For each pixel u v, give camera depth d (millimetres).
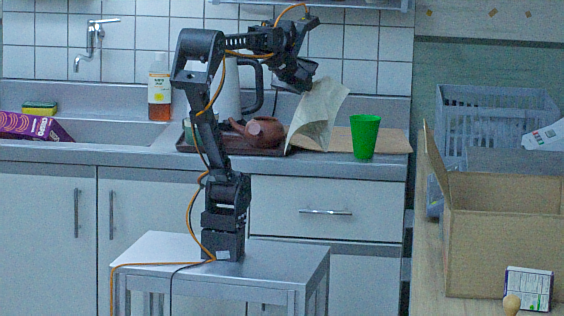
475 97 4131
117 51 4196
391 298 3777
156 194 3777
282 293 3141
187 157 3734
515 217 2604
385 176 3694
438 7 4085
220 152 3189
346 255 3763
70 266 3845
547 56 4084
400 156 3792
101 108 4215
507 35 4082
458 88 3957
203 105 3069
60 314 3878
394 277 3763
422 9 4090
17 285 3872
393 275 3762
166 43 4177
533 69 4096
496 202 2924
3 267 3865
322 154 3787
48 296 3870
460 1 4075
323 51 4138
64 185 3797
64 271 3850
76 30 4195
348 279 3777
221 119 3984
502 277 2631
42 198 3811
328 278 3417
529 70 4098
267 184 3742
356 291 3782
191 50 3041
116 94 4201
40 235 3834
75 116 4179
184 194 3770
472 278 2636
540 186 2910
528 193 2915
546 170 3195
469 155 3321
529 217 2602
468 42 4098
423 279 2751
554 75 4094
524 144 3535
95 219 3809
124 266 3205
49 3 4185
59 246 3835
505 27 4078
